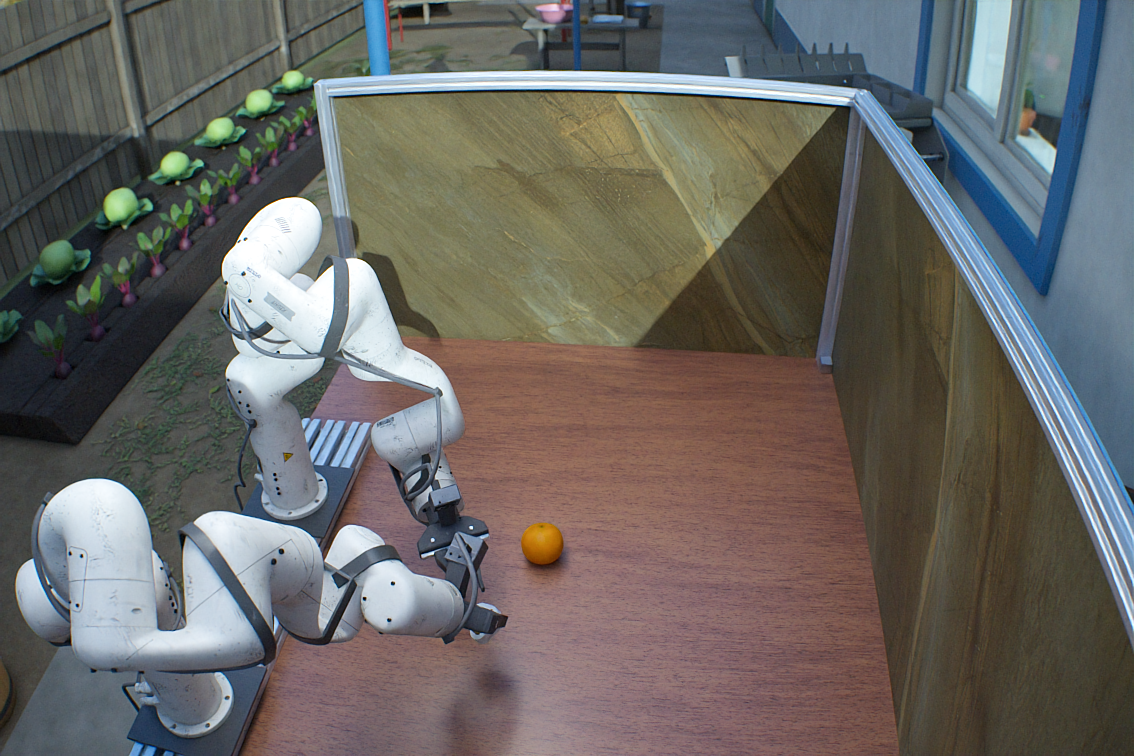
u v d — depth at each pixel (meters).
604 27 6.216
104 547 0.632
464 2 10.108
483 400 1.735
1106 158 1.551
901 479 1.190
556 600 1.299
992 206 2.275
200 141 5.084
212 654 0.659
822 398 1.699
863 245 1.498
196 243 3.861
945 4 2.728
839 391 1.680
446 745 1.086
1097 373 1.634
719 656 1.193
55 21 3.925
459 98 1.581
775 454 1.561
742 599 1.280
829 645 1.191
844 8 4.418
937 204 0.984
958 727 0.824
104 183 4.728
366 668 1.196
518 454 1.592
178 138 5.542
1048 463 0.686
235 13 6.045
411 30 8.627
